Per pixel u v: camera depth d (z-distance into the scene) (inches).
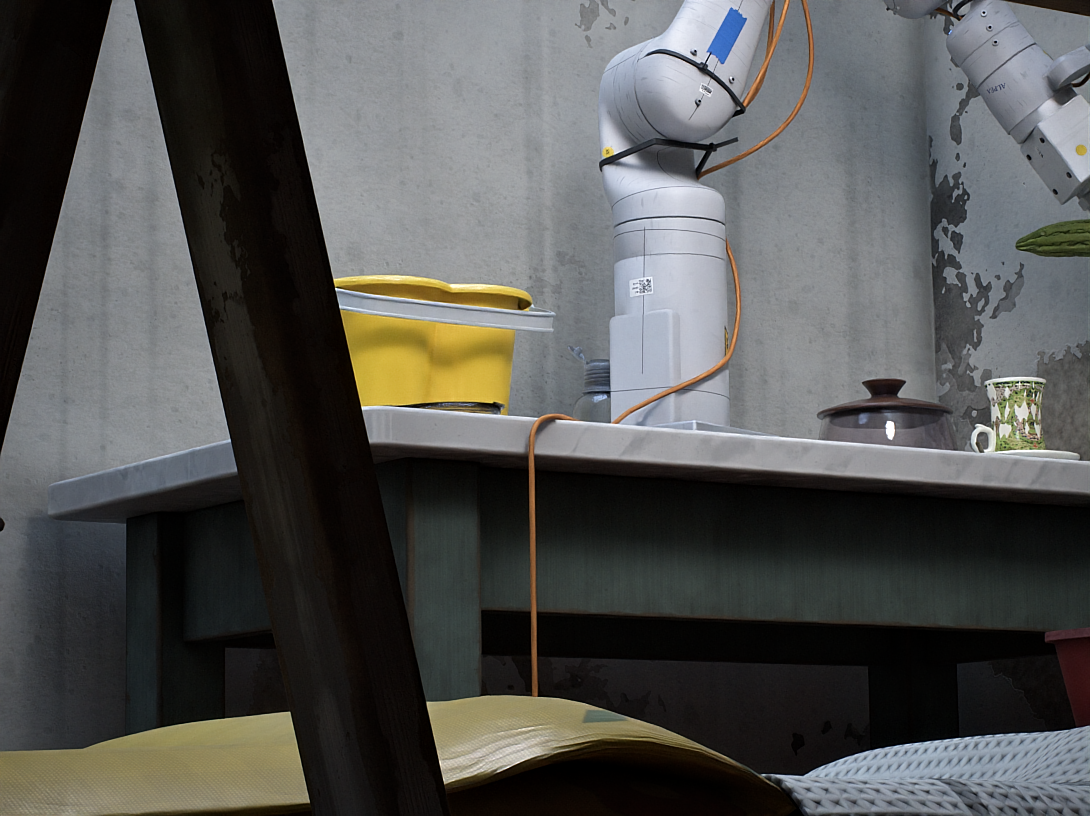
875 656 124.27
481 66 122.95
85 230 112.58
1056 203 128.39
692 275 102.33
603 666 122.52
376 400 106.19
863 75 133.73
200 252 33.49
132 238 113.58
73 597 110.50
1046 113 117.11
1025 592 107.81
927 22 135.80
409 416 92.08
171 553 106.83
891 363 132.55
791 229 130.49
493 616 114.67
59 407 111.14
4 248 30.86
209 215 33.21
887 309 132.81
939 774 51.38
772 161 130.39
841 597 103.35
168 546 106.80
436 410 92.75
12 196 30.98
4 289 30.80
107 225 113.09
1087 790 45.56
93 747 47.01
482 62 123.00
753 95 105.66
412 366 106.61
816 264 130.99
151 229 114.05
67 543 110.64
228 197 32.83
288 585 33.21
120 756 36.13
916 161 134.76
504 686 119.89
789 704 127.29
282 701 114.55
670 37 102.93
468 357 108.06
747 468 98.72
